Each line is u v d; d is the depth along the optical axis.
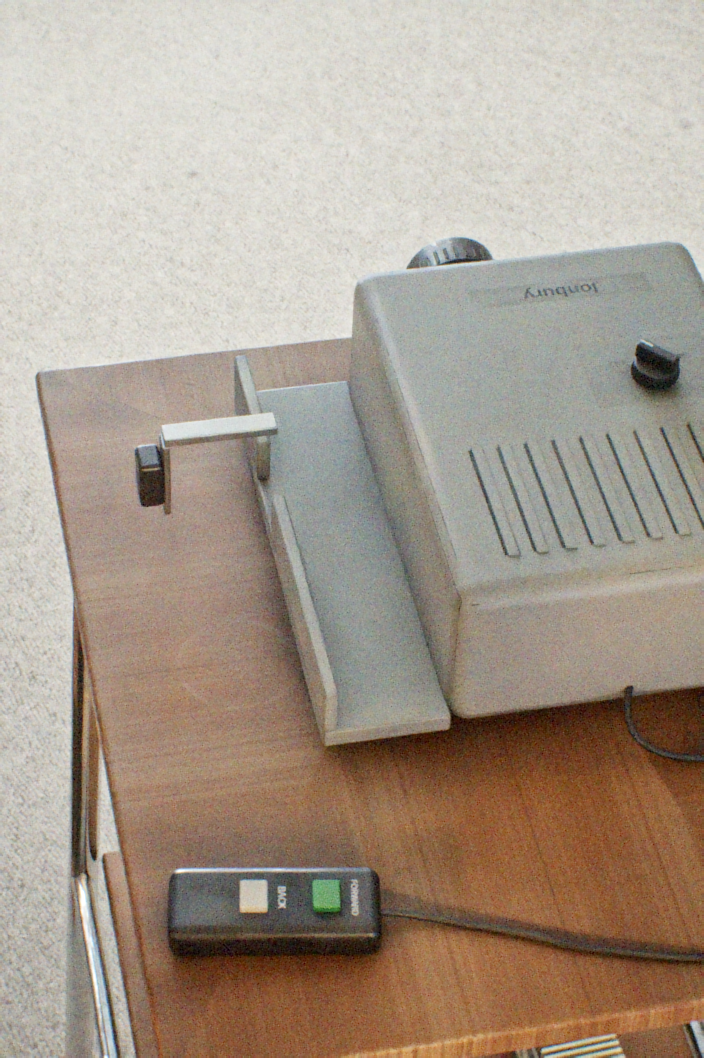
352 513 1.386
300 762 1.288
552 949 1.210
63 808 2.438
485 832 1.259
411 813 1.267
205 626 1.354
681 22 3.430
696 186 3.169
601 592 1.244
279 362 1.508
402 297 1.389
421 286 1.396
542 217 3.116
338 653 1.312
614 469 1.295
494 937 1.214
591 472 1.293
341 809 1.267
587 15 3.436
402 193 3.143
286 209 3.114
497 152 3.209
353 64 3.339
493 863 1.246
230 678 1.328
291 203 3.123
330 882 1.205
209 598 1.368
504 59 3.356
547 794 1.278
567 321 1.378
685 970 1.203
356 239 3.076
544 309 1.385
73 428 1.462
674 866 1.247
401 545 1.356
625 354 1.360
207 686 1.323
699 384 1.344
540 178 3.173
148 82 3.298
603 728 1.310
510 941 1.212
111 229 3.077
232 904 1.199
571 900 1.231
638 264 1.415
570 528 1.264
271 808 1.267
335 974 1.196
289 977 1.194
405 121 3.251
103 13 3.409
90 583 1.374
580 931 1.218
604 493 1.281
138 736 1.298
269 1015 1.179
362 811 1.267
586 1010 1.186
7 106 3.252
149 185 3.142
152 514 1.413
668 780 1.286
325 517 1.384
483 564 1.244
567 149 3.218
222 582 1.377
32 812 2.434
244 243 3.065
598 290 1.398
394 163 3.187
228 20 3.405
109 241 3.061
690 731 1.310
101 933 1.768
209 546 1.397
